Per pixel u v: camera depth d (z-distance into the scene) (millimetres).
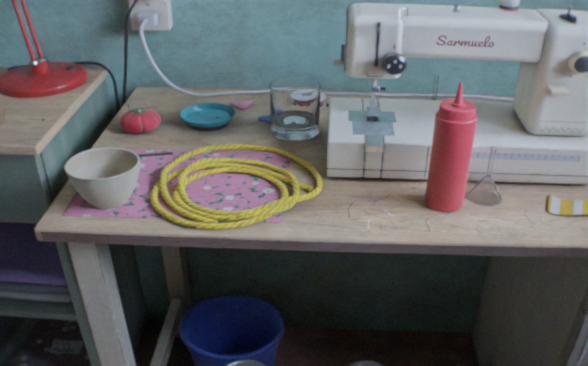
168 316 1550
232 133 1151
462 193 917
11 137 1031
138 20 1207
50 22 1277
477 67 1292
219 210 929
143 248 1604
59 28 1284
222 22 1262
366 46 920
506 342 1374
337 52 1288
